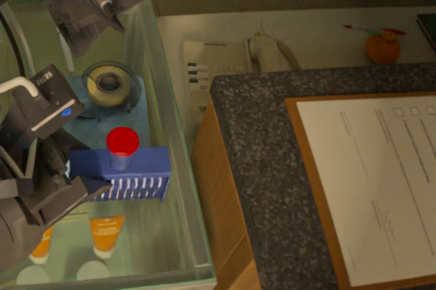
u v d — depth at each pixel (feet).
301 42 3.510
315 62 3.417
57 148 1.697
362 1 7.256
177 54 3.448
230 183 1.923
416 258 1.605
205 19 3.616
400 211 1.697
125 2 1.679
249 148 1.853
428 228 1.660
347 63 3.415
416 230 1.658
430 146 1.834
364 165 1.795
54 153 1.664
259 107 1.947
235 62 3.270
